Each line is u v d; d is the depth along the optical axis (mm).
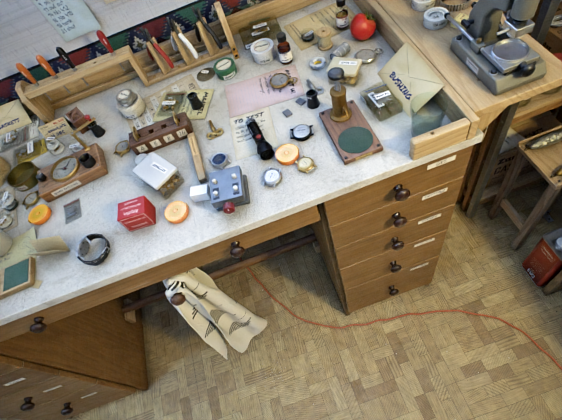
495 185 1548
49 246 835
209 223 796
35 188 971
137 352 1589
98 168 916
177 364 1593
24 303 796
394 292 1327
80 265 815
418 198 904
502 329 1395
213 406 1478
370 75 913
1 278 825
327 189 775
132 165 936
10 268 833
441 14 869
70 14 981
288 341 1541
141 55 1088
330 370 1452
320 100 908
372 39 978
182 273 905
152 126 933
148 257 787
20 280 810
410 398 1348
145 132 927
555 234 1292
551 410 1244
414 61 834
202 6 1060
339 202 819
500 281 1480
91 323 1359
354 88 903
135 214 787
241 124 924
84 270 806
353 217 893
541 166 1192
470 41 784
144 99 1058
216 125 942
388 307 1523
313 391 1428
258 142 844
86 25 1009
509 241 1551
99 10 994
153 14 1040
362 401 1376
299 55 1009
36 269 836
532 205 1606
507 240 1554
